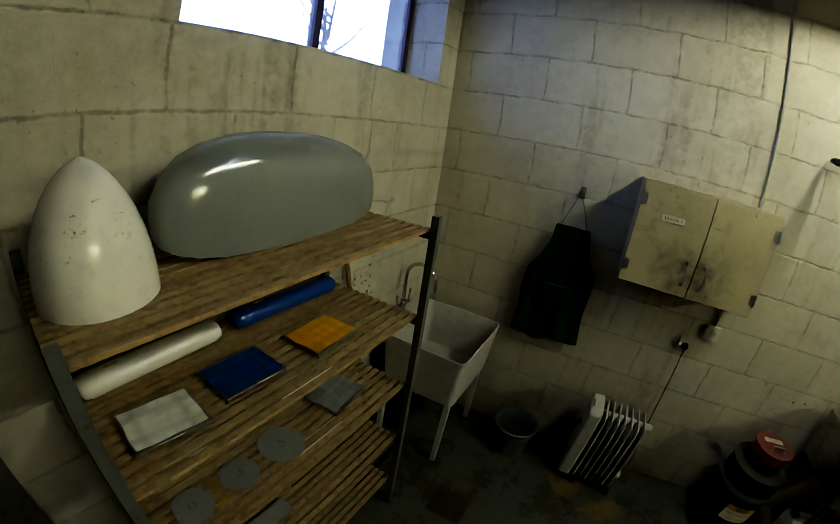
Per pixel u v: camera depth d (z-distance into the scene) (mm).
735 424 1632
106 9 588
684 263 1471
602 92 1694
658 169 1647
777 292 1417
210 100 927
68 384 362
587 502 1826
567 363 2157
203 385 856
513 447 2144
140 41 693
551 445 2306
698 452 1783
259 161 819
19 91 498
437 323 2483
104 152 720
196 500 819
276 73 1085
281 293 1265
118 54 661
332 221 1088
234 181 772
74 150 652
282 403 854
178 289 648
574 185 1902
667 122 1562
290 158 897
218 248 782
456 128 2169
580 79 1733
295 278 769
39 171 593
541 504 1828
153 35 715
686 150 1547
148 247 593
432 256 1260
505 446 2161
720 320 1618
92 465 818
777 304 1425
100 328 483
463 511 1775
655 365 1864
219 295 654
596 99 1721
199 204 719
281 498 1190
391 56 2043
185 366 908
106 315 502
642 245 1562
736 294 1357
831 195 1165
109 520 871
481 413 2586
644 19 1465
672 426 1859
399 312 1405
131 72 707
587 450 1878
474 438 2347
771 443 1341
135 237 552
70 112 615
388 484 1736
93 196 479
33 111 540
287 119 1193
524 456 2205
